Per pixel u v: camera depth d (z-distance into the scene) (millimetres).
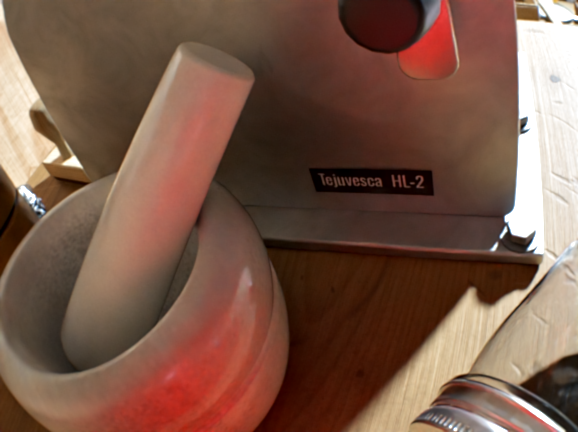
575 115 270
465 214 231
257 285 156
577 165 242
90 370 130
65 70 240
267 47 195
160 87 134
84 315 163
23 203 250
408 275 228
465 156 205
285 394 203
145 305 163
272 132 231
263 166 251
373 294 226
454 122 194
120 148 276
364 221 248
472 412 112
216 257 149
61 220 192
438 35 145
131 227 146
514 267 213
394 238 235
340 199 251
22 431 216
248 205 279
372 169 228
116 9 200
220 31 196
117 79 234
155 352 130
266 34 191
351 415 188
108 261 152
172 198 143
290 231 257
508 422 102
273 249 263
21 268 178
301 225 258
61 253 195
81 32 216
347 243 241
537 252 205
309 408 195
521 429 98
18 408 229
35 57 238
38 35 224
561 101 282
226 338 141
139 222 145
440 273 224
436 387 186
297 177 249
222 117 135
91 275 158
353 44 182
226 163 258
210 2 186
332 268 244
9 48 362
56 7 206
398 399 187
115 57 223
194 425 143
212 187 175
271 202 270
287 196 262
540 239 207
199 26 197
